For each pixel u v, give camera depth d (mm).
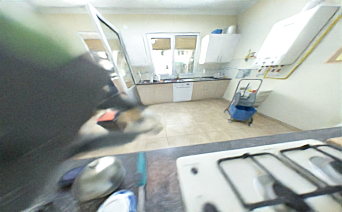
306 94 1169
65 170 266
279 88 1424
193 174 236
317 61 1054
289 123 1369
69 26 1711
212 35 1845
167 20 1822
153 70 2473
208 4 1622
